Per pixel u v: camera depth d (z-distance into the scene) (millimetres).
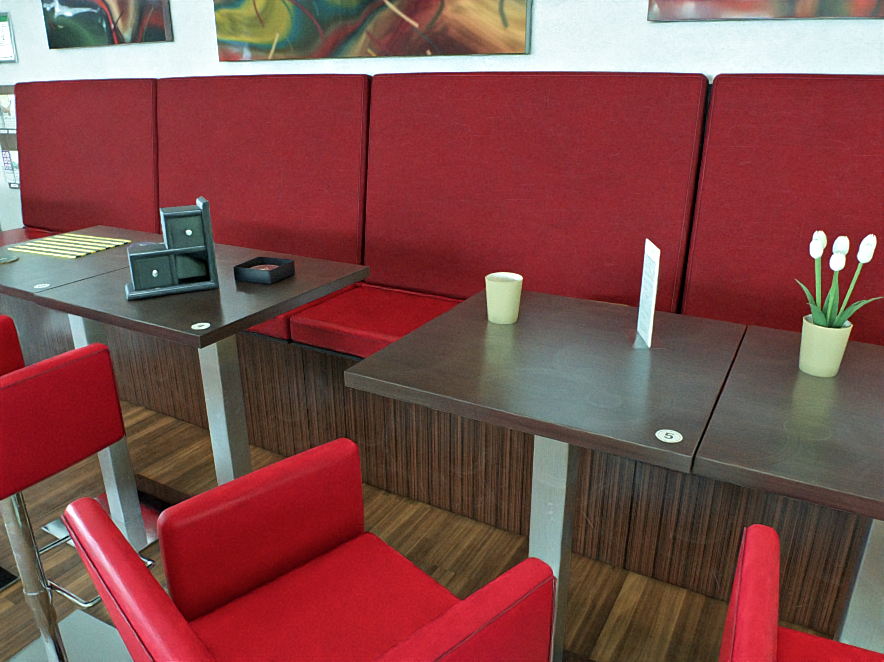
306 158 3048
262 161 3176
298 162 3073
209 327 1546
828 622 1998
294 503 1063
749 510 2018
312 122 2999
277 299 1735
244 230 3310
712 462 1004
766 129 2132
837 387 1228
